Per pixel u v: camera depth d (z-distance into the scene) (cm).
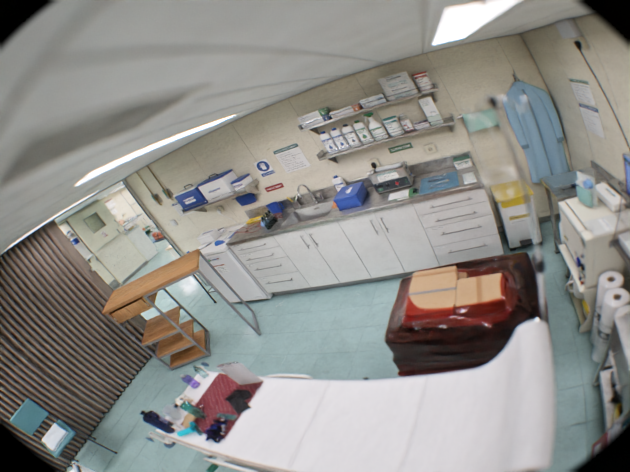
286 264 322.2
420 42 124.7
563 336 163.7
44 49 14.6
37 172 53.9
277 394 152.9
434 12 55.9
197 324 368.2
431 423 101.8
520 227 249.5
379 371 210.3
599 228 123.2
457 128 254.0
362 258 294.6
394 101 236.7
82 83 26.5
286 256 316.9
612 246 119.8
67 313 266.0
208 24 27.8
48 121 31.1
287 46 56.5
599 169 172.8
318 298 327.4
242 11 27.5
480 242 254.3
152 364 317.9
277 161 317.8
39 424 169.7
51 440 153.1
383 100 242.7
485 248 256.3
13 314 212.4
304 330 287.5
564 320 174.4
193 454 179.5
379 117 266.9
